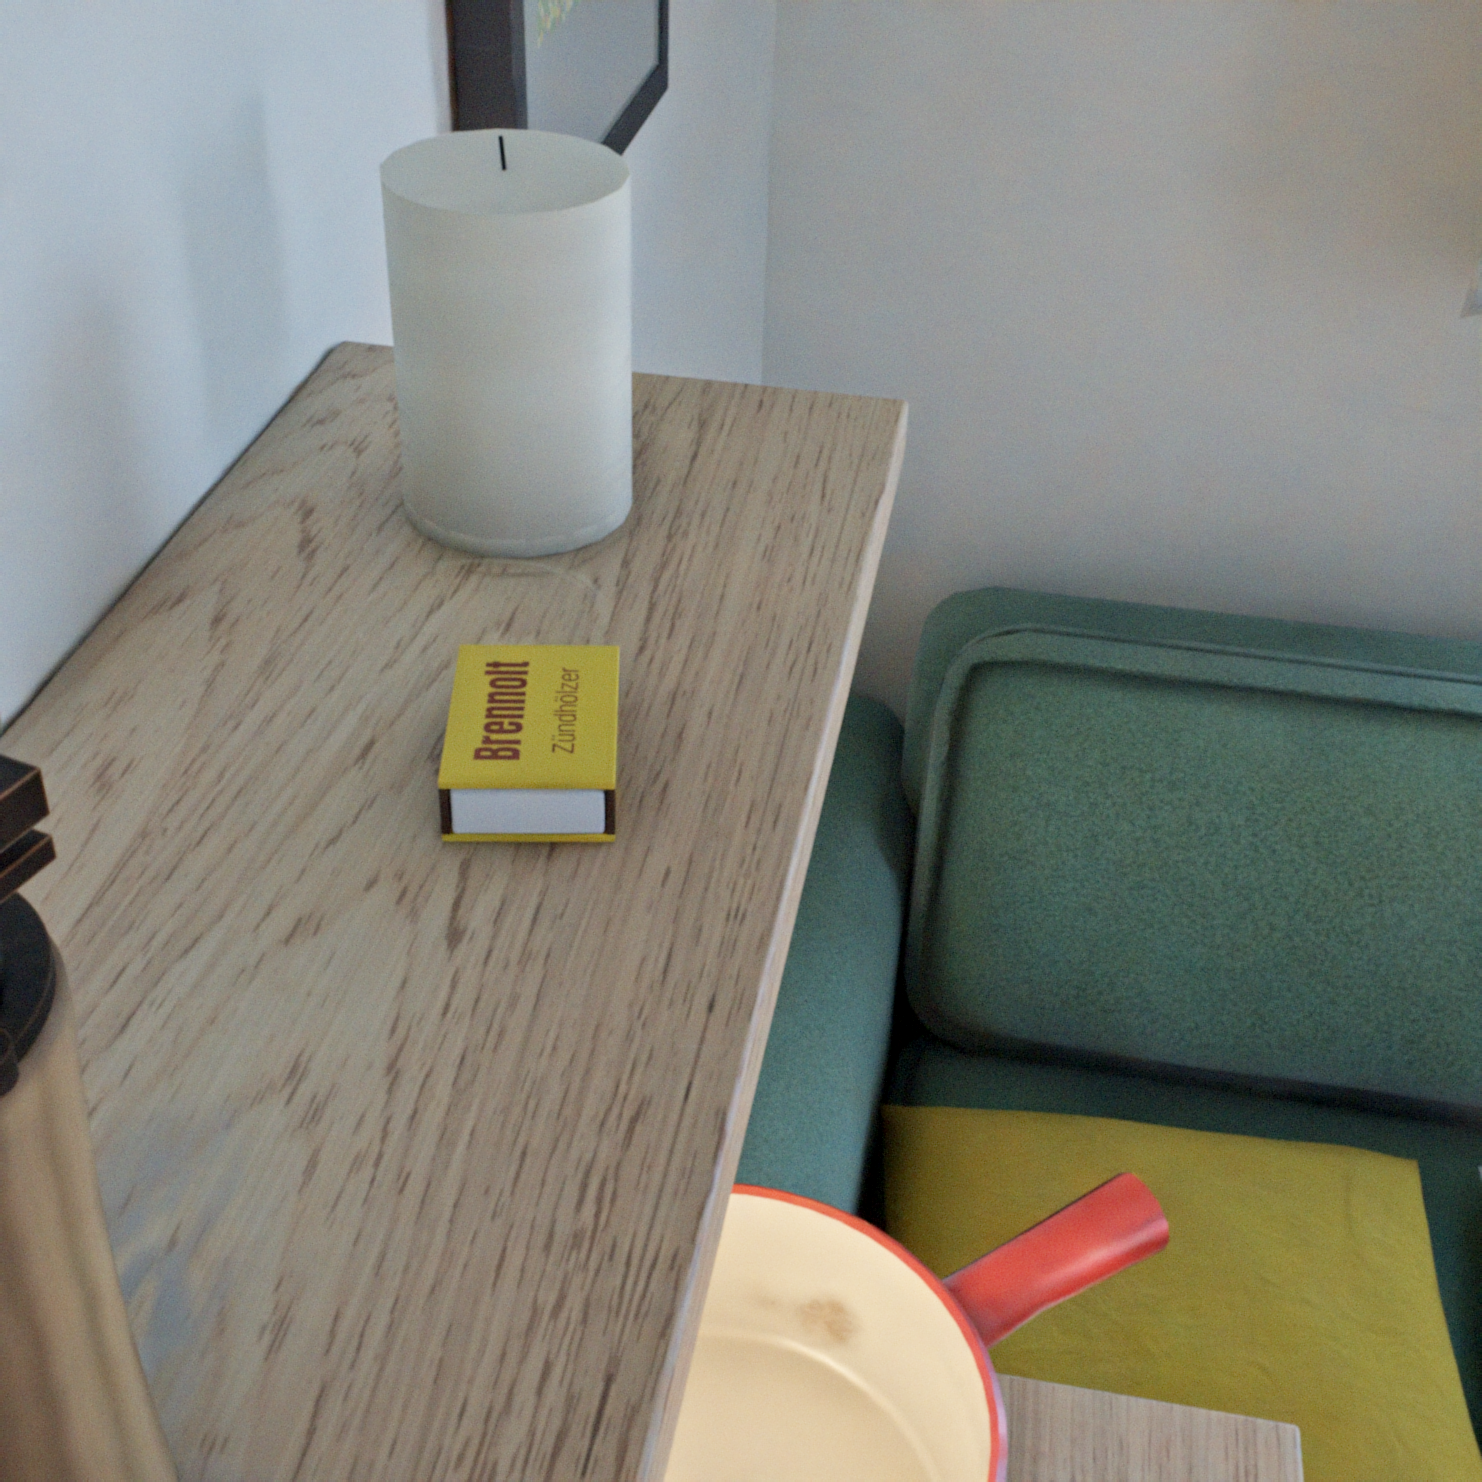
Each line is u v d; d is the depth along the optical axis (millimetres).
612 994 408
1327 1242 1351
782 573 554
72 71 478
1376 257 1600
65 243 484
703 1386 795
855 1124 1388
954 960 1597
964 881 1564
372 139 690
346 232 675
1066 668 1504
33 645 492
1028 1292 748
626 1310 342
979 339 1697
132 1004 401
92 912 424
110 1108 377
